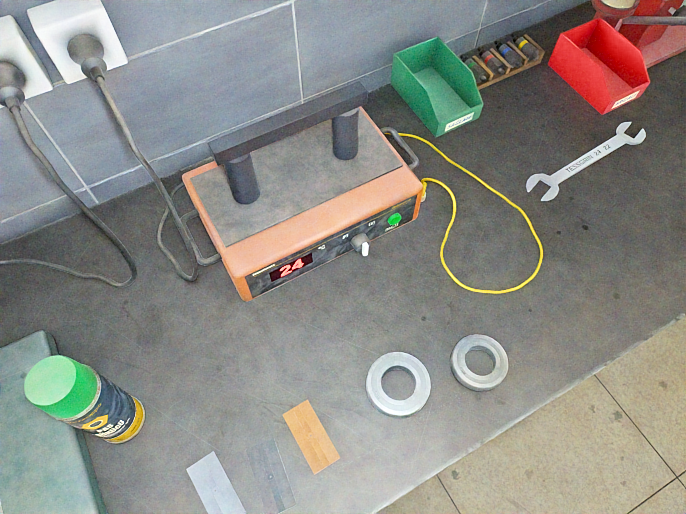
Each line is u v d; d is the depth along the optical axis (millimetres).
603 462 1522
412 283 829
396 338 785
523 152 958
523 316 802
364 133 844
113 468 697
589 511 1460
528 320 798
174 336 786
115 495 681
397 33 977
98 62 632
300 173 805
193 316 802
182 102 853
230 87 878
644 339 783
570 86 1039
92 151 839
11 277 835
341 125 751
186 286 827
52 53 640
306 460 701
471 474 1506
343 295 819
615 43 1019
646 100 1020
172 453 706
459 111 1000
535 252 856
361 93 722
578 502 1471
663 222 884
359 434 718
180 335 787
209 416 729
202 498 675
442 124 948
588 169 939
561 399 1610
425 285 827
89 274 826
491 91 1033
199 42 782
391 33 969
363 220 779
